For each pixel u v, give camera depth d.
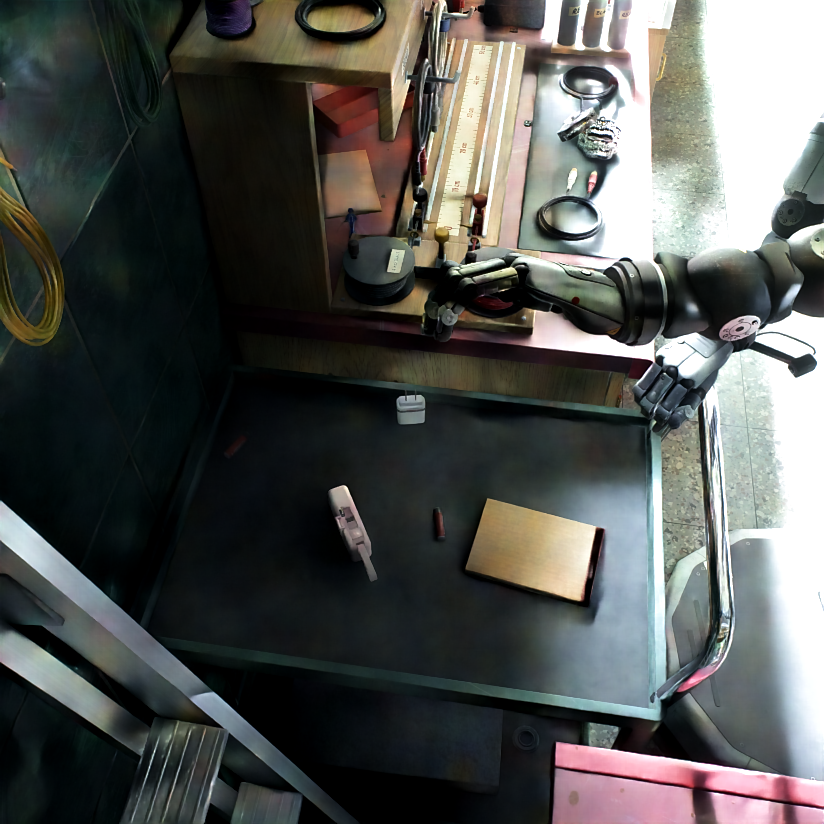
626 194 1.402
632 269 0.639
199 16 1.023
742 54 3.225
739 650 1.574
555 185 1.418
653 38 2.638
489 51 1.639
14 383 0.752
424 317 0.644
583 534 1.093
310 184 1.078
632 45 1.678
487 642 1.018
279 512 1.128
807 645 1.578
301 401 1.240
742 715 1.503
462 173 1.417
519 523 1.104
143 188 0.960
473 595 1.055
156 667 0.787
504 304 1.215
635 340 0.659
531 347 1.210
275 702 1.567
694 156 2.855
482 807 1.456
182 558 1.089
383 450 1.187
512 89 1.562
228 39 0.991
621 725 0.972
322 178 1.436
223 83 0.988
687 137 2.919
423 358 1.277
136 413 1.010
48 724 0.885
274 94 0.989
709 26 3.347
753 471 2.103
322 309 1.245
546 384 1.279
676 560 1.960
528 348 1.212
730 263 0.642
